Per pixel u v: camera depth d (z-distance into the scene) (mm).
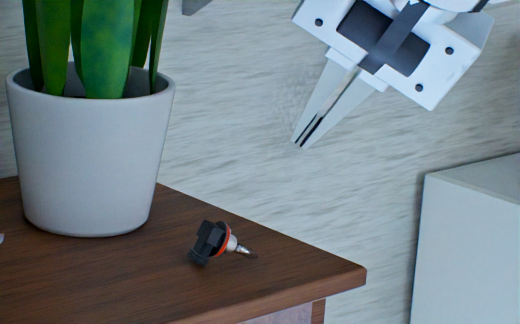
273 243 1289
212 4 1579
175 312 1120
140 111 1234
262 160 1693
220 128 1633
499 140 2011
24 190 1278
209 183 1643
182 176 1611
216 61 1604
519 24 1976
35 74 1315
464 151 1961
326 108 1748
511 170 1933
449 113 1918
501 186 1858
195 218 1341
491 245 1825
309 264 1243
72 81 1348
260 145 1685
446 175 1890
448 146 1934
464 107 1937
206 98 1607
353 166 1809
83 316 1101
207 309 1130
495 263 1825
